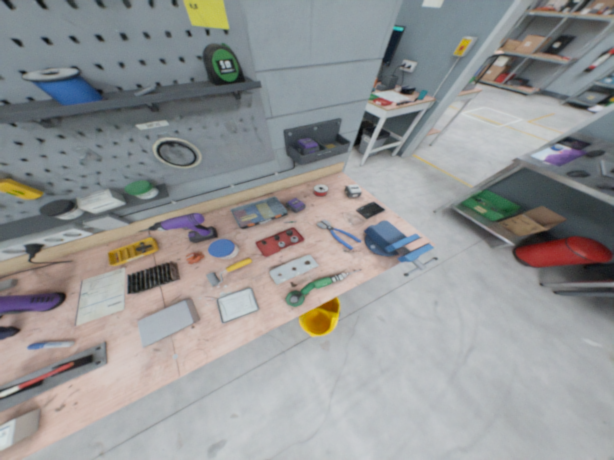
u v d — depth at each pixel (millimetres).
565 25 3417
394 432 964
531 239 1716
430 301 1367
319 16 382
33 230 453
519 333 1247
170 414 994
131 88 349
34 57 274
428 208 1941
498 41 1347
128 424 970
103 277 621
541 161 1102
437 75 1675
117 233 680
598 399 1050
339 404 1025
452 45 1486
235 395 1043
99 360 481
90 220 565
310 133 644
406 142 2313
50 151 382
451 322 1283
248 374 1100
